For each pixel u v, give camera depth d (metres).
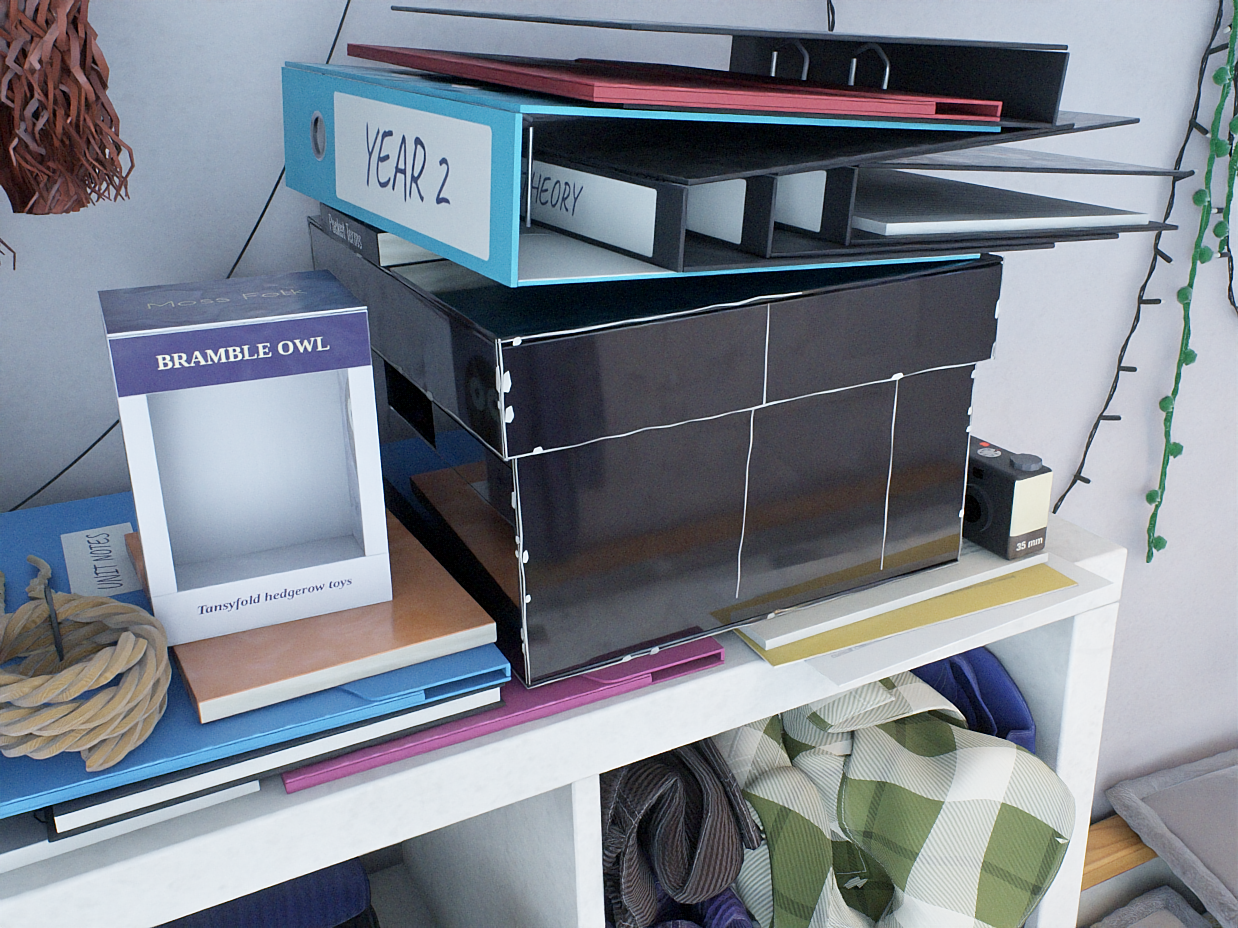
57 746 0.519
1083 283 1.268
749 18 0.993
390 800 0.581
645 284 0.634
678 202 0.553
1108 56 1.183
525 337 0.553
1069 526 0.811
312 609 0.632
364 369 0.601
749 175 0.565
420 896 1.036
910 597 0.711
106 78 0.564
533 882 0.734
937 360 0.674
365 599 0.643
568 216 0.636
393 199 0.625
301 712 0.576
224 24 0.817
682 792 0.692
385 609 0.640
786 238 0.639
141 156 0.819
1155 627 1.520
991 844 0.762
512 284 0.524
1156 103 1.232
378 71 0.718
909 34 1.069
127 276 0.839
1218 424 1.447
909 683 0.834
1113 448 1.375
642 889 0.684
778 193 0.668
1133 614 1.491
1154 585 1.492
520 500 0.588
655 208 0.569
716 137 0.667
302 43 0.843
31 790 0.524
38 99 0.546
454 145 0.554
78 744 0.523
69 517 0.787
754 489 0.653
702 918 0.756
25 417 0.839
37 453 0.850
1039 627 0.811
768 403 0.629
